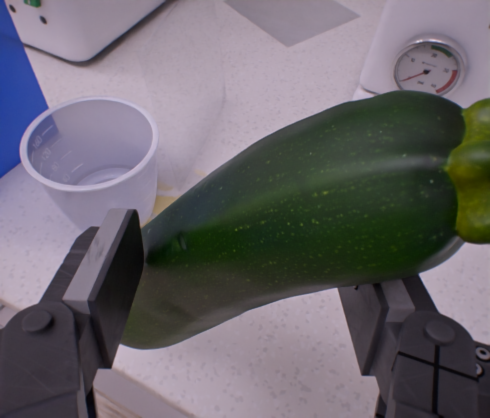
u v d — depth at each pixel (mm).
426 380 65
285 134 79
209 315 116
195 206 97
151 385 251
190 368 257
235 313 118
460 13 273
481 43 280
